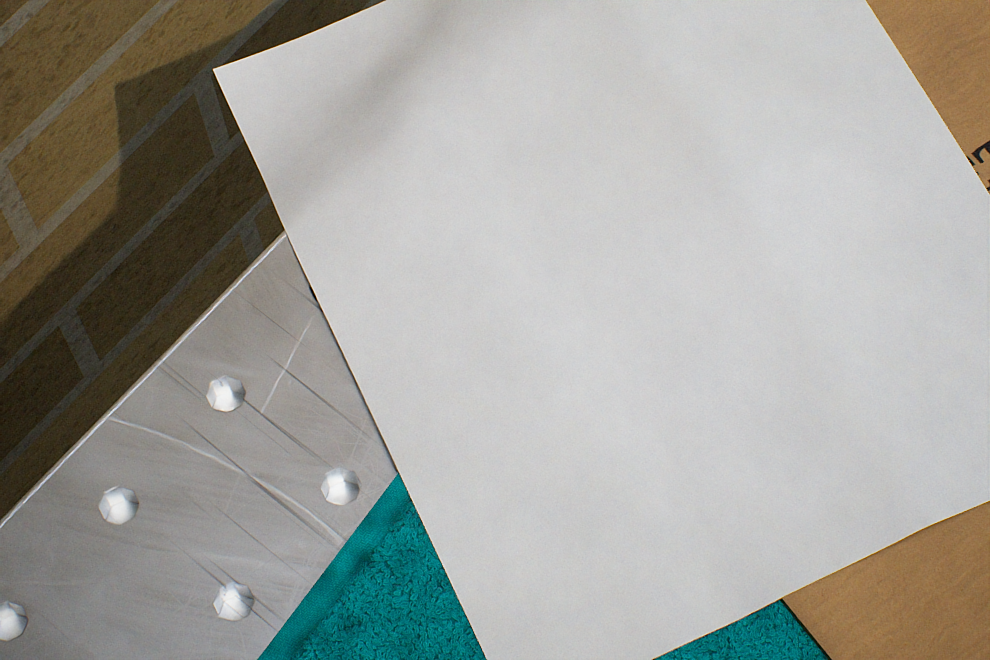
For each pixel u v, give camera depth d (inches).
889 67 34.72
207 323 33.76
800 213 33.65
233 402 33.75
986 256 33.32
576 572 31.71
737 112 34.37
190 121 48.70
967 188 33.78
